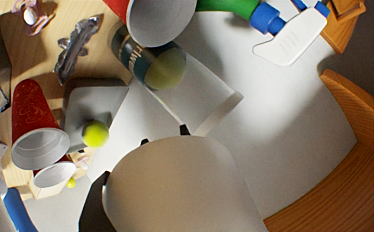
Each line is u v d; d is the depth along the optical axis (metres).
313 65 0.162
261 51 0.119
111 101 0.308
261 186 0.232
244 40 0.212
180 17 0.139
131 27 0.127
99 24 0.164
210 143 0.063
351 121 0.123
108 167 0.446
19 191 0.221
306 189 0.187
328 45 0.137
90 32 0.163
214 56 0.242
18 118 0.094
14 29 0.068
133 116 0.352
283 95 0.198
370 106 0.060
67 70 0.163
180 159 0.052
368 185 0.052
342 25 0.095
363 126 0.088
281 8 0.166
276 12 0.091
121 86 0.268
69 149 0.292
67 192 0.434
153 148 0.061
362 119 0.086
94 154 0.479
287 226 0.160
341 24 0.096
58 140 0.150
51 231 0.274
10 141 0.148
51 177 0.181
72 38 0.145
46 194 0.259
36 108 0.113
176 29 0.145
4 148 0.134
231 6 0.117
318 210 0.126
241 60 0.221
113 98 0.306
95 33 0.171
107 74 0.253
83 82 0.203
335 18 0.100
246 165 0.242
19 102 0.103
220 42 0.232
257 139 0.228
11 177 0.177
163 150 0.058
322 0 0.111
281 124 0.205
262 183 0.231
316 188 0.168
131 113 0.354
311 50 0.159
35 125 0.098
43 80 0.154
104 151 0.441
